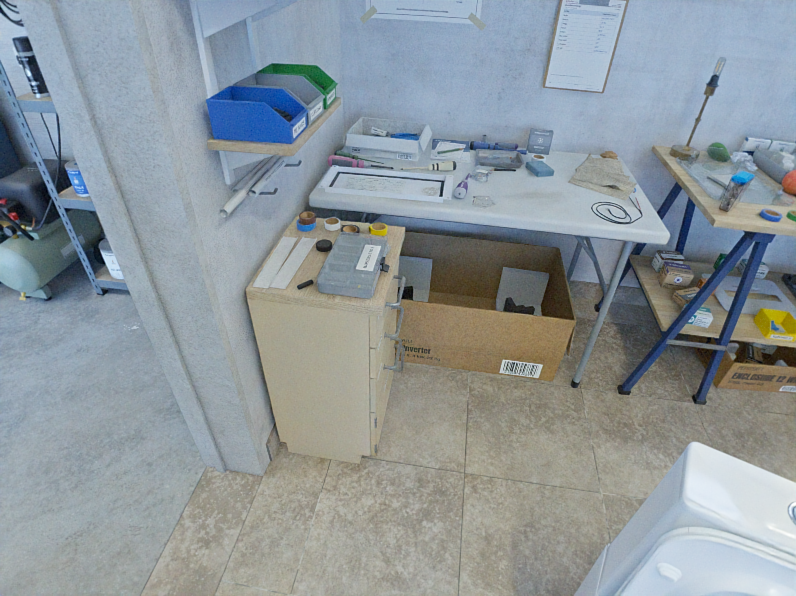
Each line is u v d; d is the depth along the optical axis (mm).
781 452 1568
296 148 869
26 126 1628
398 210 1381
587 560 1275
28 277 1946
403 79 1754
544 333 1649
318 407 1335
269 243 1277
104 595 1157
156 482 1418
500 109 1767
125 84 710
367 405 1292
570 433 1619
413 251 2116
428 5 1581
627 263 1985
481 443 1577
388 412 1669
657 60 1572
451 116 1814
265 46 1087
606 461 1532
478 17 1580
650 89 1634
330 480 1450
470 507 1394
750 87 1570
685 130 1700
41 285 2017
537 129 1711
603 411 1700
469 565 1259
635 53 1570
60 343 1883
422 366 1855
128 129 760
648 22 1505
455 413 1675
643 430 1635
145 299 1018
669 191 1857
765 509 610
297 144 872
